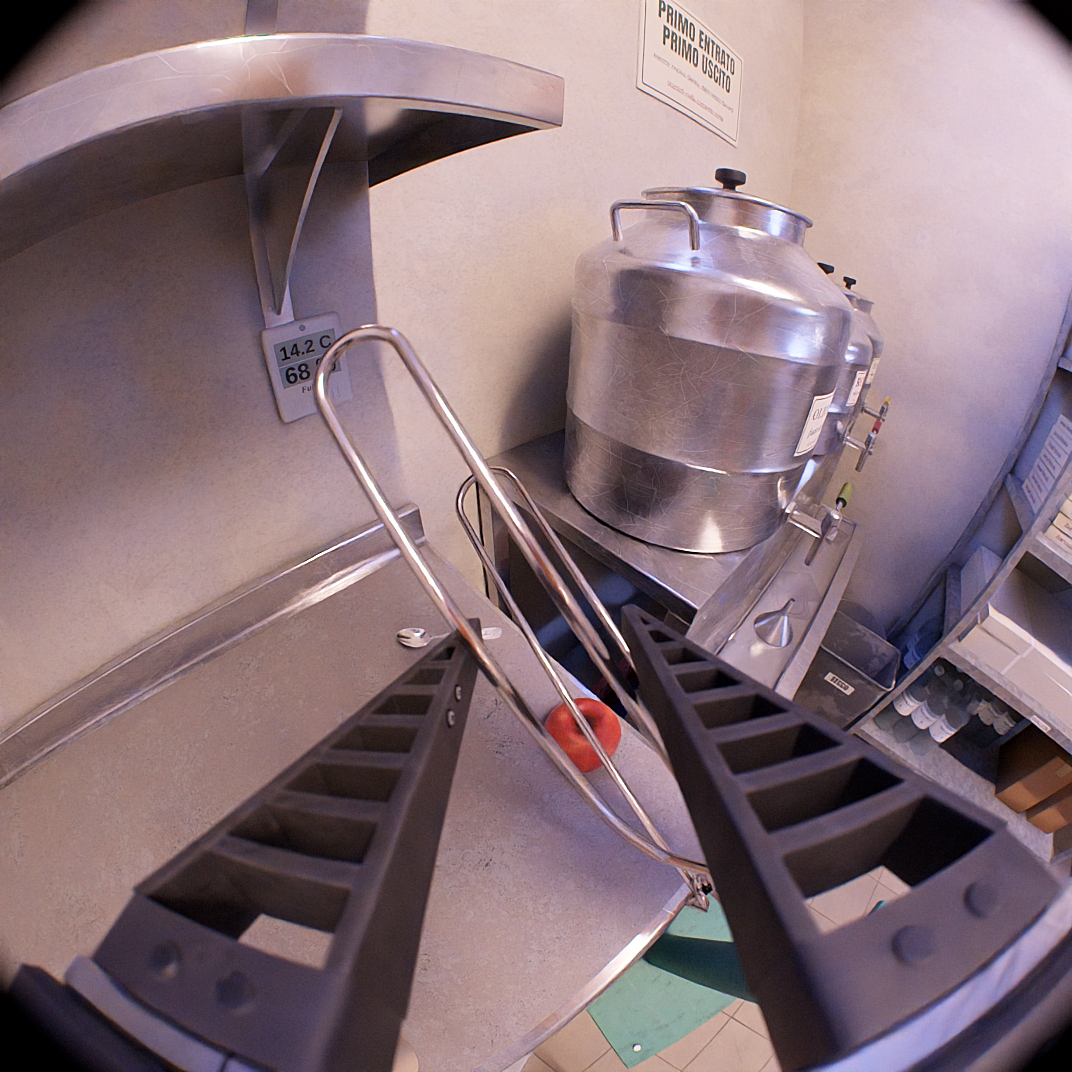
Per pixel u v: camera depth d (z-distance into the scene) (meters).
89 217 0.138
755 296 0.297
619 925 0.247
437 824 0.054
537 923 0.248
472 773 0.355
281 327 0.336
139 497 0.308
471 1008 0.185
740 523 0.461
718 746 0.054
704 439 0.395
